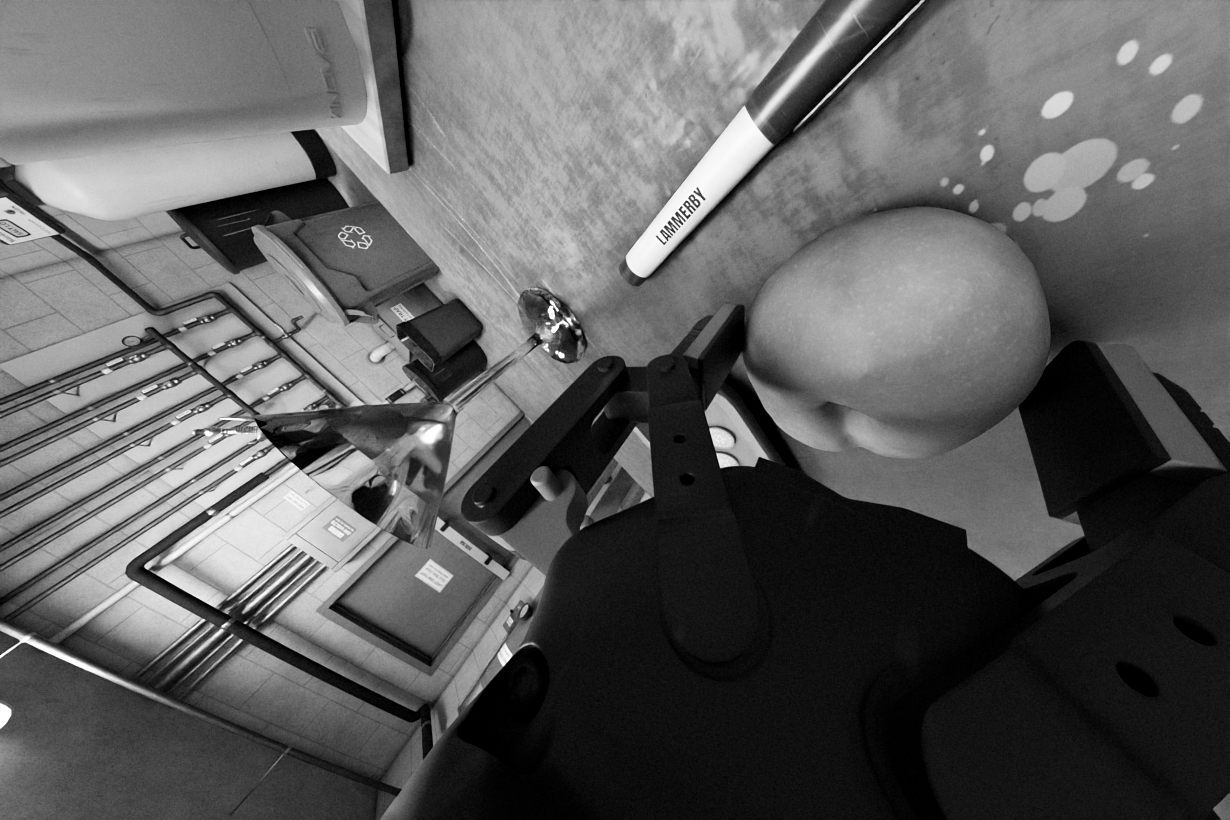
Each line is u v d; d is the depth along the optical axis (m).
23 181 1.056
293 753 1.339
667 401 0.071
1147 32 0.054
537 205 0.173
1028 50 0.063
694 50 0.095
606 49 0.106
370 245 1.532
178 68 0.104
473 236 0.224
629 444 0.318
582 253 0.180
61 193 1.108
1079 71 0.062
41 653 1.172
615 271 0.176
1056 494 0.053
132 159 1.211
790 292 0.081
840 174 0.097
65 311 1.444
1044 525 0.136
